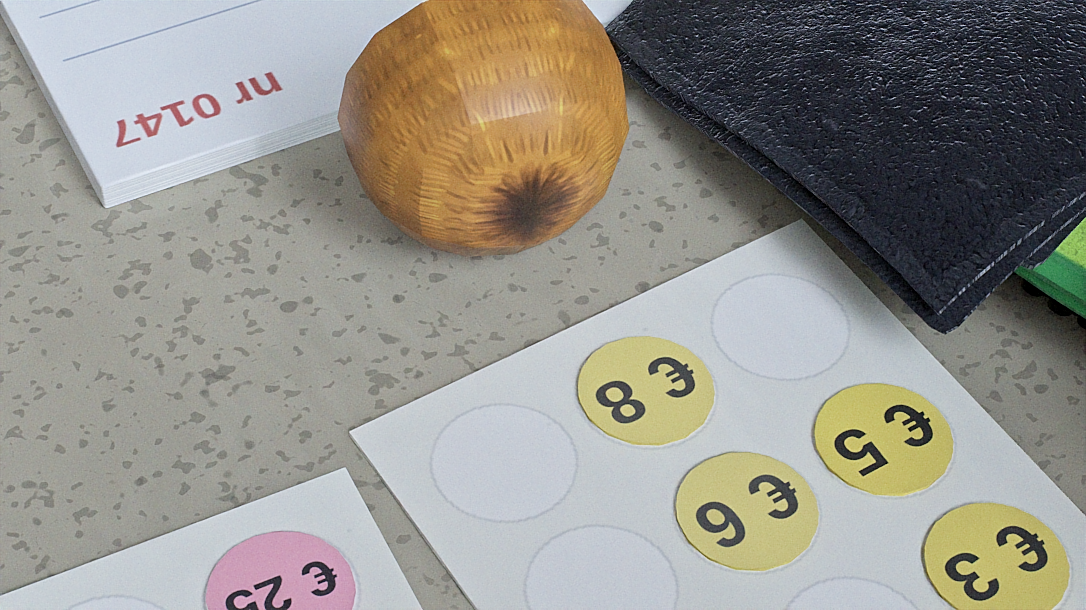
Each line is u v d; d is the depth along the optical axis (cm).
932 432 40.7
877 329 42.4
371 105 40.3
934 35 43.4
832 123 42.6
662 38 46.0
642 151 45.5
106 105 44.8
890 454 40.4
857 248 41.5
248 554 38.4
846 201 41.6
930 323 40.7
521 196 40.2
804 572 38.7
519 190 40.1
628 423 40.6
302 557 38.4
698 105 44.3
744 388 41.4
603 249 43.7
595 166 40.8
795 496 39.7
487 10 40.0
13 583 38.1
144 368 41.3
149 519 39.1
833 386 41.5
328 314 42.3
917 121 42.0
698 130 45.9
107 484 39.6
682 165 45.3
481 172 39.7
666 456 40.3
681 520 39.2
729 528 39.2
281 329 42.1
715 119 44.0
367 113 40.3
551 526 39.2
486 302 42.7
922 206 41.1
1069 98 41.9
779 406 41.1
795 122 43.0
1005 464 40.4
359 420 40.7
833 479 40.1
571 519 39.3
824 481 40.0
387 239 43.6
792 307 42.7
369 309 42.5
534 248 43.6
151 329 41.9
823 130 42.6
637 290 43.0
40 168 44.6
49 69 45.4
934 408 41.1
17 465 39.8
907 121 42.1
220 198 44.2
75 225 43.6
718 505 39.5
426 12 40.1
